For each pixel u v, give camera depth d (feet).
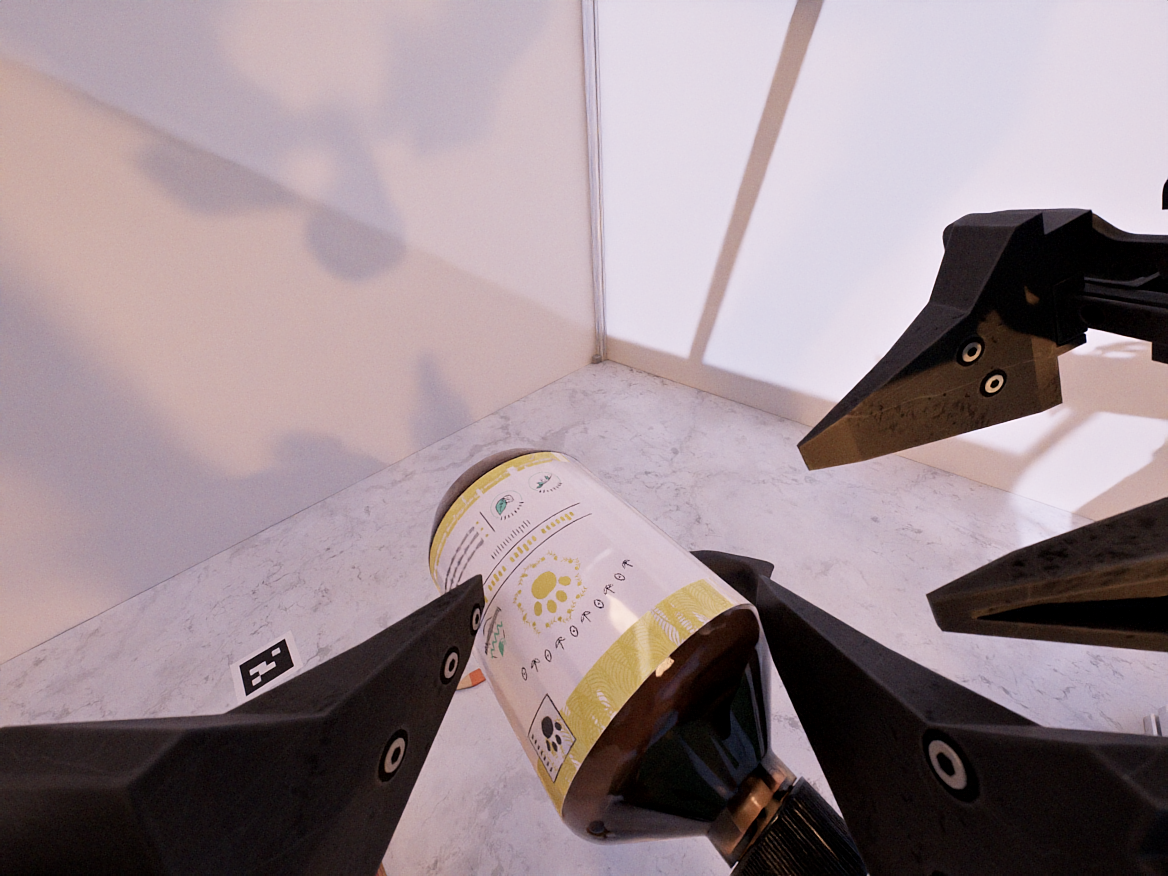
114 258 1.395
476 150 2.161
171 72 1.346
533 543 0.415
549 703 0.334
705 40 2.064
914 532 1.916
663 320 2.996
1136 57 1.339
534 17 2.140
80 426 1.473
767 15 1.871
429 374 2.420
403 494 2.233
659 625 0.335
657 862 1.064
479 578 0.387
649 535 0.433
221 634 1.609
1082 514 1.961
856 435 0.407
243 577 1.824
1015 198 1.644
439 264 2.231
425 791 1.196
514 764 1.242
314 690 0.231
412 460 2.475
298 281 1.795
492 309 2.583
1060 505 1.999
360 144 1.786
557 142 2.503
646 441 2.561
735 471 2.305
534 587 0.385
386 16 1.698
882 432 0.410
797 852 0.288
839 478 2.232
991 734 0.172
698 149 2.316
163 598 1.749
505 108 2.196
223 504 1.883
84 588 1.634
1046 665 1.425
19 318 1.297
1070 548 0.218
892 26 1.645
